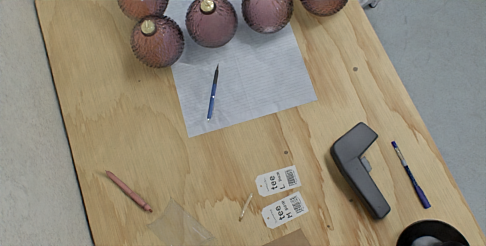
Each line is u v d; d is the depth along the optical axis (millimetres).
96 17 975
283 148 855
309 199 821
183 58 929
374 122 860
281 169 841
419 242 783
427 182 817
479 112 1766
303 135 860
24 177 674
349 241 792
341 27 930
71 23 974
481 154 1712
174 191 841
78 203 840
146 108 899
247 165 848
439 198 807
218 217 820
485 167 1696
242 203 826
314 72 901
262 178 837
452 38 1876
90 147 879
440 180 817
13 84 756
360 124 818
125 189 836
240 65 916
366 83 887
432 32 1891
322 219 808
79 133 890
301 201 819
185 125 882
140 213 831
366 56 906
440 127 1756
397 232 792
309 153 848
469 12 1910
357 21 933
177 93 905
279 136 863
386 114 864
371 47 911
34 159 729
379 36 1900
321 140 855
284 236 769
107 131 888
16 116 723
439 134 1748
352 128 818
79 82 927
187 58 928
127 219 829
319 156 845
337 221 805
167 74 920
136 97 908
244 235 807
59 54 951
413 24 1909
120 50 945
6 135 667
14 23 859
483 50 1850
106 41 954
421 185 816
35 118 792
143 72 925
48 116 854
